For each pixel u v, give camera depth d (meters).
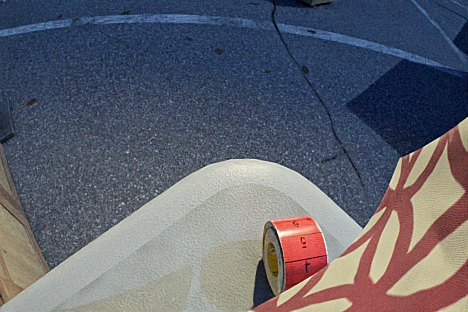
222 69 1.374
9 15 1.693
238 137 1.145
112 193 0.950
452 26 2.511
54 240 0.820
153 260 0.136
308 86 1.373
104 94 1.211
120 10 1.675
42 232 0.826
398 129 1.289
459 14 3.021
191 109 1.204
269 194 0.165
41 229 0.832
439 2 3.066
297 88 1.353
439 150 0.056
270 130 1.183
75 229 0.856
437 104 1.477
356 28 1.846
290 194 0.166
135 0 1.770
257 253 0.144
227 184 0.165
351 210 1.012
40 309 0.110
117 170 1.003
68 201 0.908
